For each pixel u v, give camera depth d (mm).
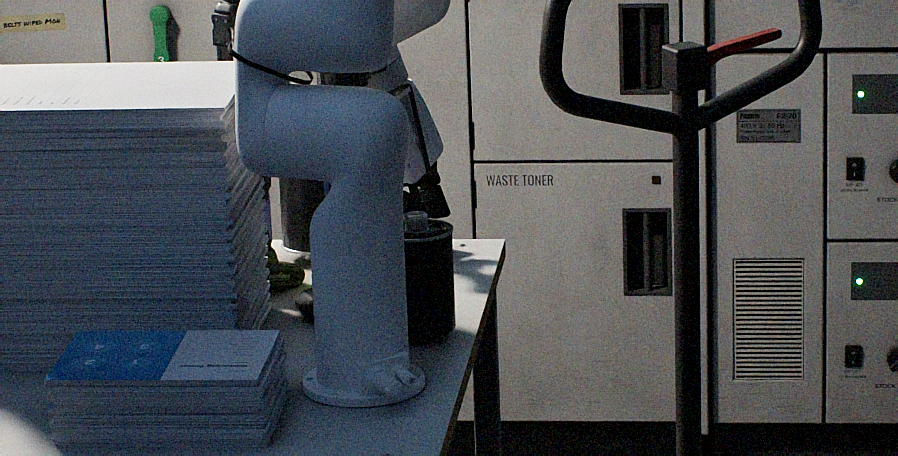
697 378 3322
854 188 4584
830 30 4510
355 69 2635
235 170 2790
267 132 2650
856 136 4557
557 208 4636
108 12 4623
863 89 4532
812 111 4553
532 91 4581
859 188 4583
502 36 4559
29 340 2820
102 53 4646
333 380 2704
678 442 3349
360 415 2666
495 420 3253
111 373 2602
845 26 4505
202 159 2746
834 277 4633
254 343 2674
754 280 4673
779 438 4770
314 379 2742
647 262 4646
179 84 2830
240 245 2813
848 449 4762
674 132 3226
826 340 4671
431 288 2841
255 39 2638
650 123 3203
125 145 2748
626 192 4614
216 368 2606
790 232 4618
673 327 4675
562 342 4705
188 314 2796
